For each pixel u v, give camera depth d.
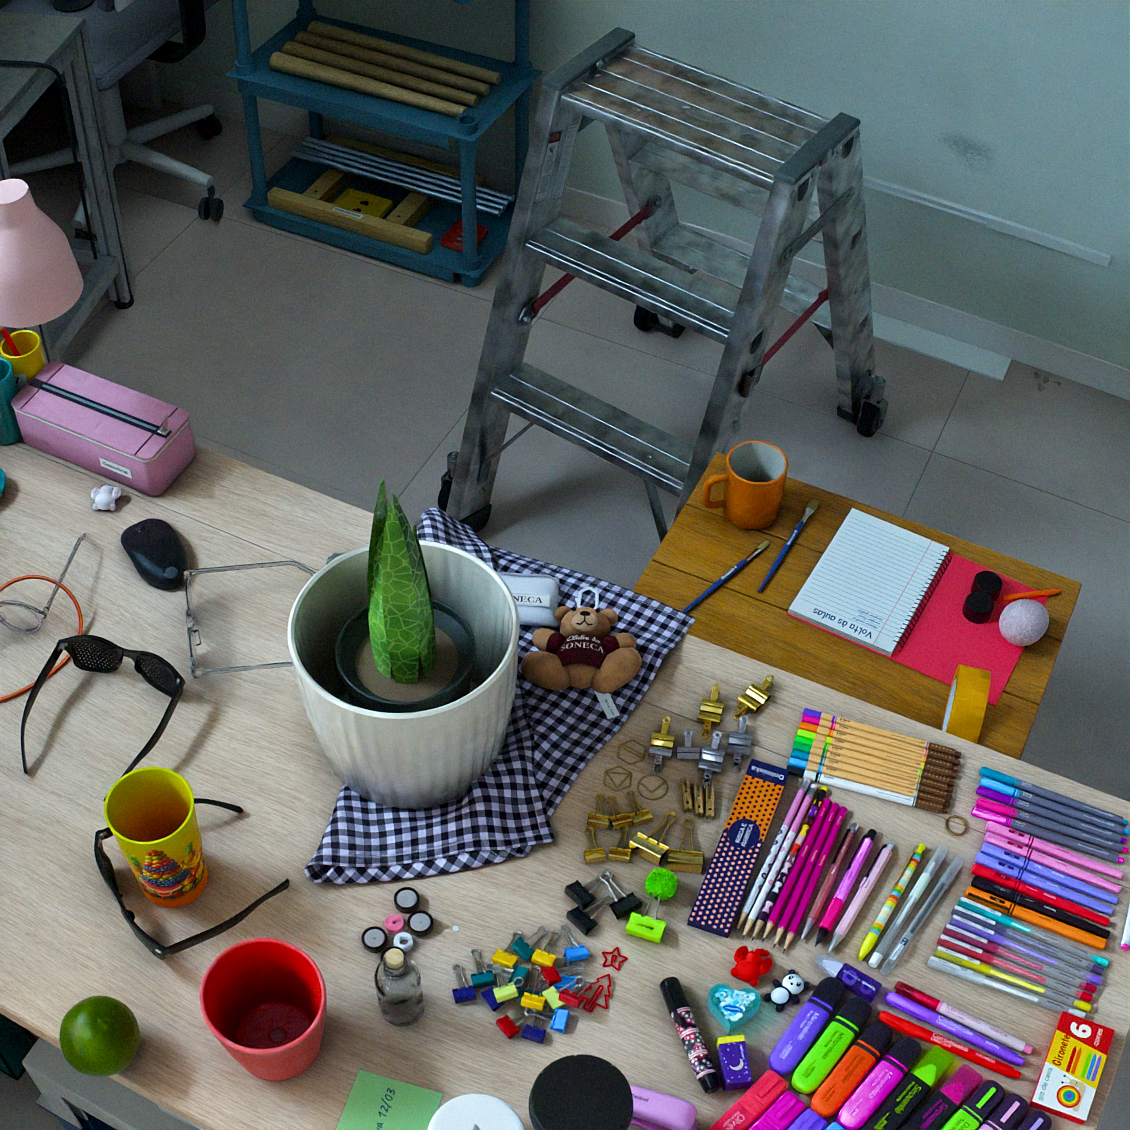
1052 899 1.465
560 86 2.335
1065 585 2.133
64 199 3.424
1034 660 2.047
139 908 1.455
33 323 1.637
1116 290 2.896
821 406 3.011
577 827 1.527
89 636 1.604
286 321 3.149
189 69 3.585
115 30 3.037
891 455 2.929
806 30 2.826
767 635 2.070
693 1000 1.407
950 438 2.962
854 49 2.808
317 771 1.563
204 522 1.777
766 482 2.119
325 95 3.043
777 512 2.185
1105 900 1.469
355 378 3.041
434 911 1.464
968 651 2.053
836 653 2.052
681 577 2.132
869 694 2.009
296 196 3.297
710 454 2.407
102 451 1.781
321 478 2.867
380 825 1.515
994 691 2.012
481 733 1.465
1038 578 2.140
